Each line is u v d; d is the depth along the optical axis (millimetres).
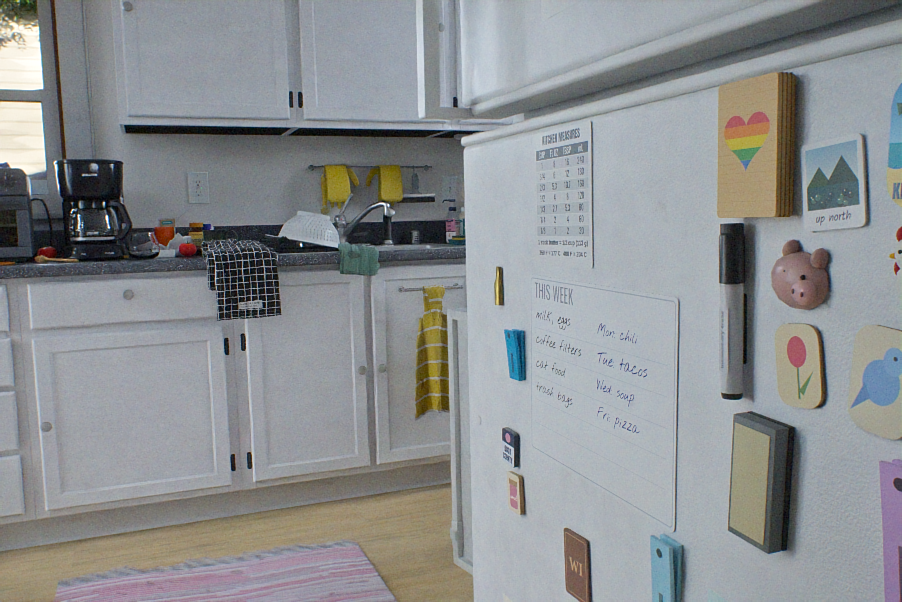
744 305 611
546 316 912
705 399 664
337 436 2792
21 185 2534
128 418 2536
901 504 481
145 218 3061
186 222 3117
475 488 1148
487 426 1093
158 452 2578
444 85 3116
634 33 724
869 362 507
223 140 3140
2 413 2399
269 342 2676
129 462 2549
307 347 2724
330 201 3232
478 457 1130
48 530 2574
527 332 962
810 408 555
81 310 2453
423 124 3120
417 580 2245
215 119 2838
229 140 3148
